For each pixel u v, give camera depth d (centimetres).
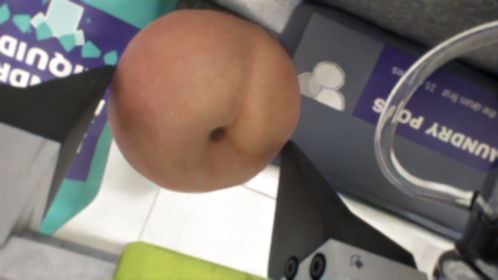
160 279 6.8
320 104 22.5
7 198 7.7
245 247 39.5
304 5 22.8
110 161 37.5
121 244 38.6
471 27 17.7
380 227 40.1
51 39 23.4
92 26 23.8
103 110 26.0
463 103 22.3
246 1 29.8
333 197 13.8
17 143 8.6
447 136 22.6
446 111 22.4
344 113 22.5
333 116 22.5
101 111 25.9
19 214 7.6
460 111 22.4
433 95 22.3
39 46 23.4
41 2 23.0
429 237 22.6
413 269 12.0
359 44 22.0
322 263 11.1
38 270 7.2
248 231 39.3
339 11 22.4
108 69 14.0
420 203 22.9
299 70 22.3
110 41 24.5
